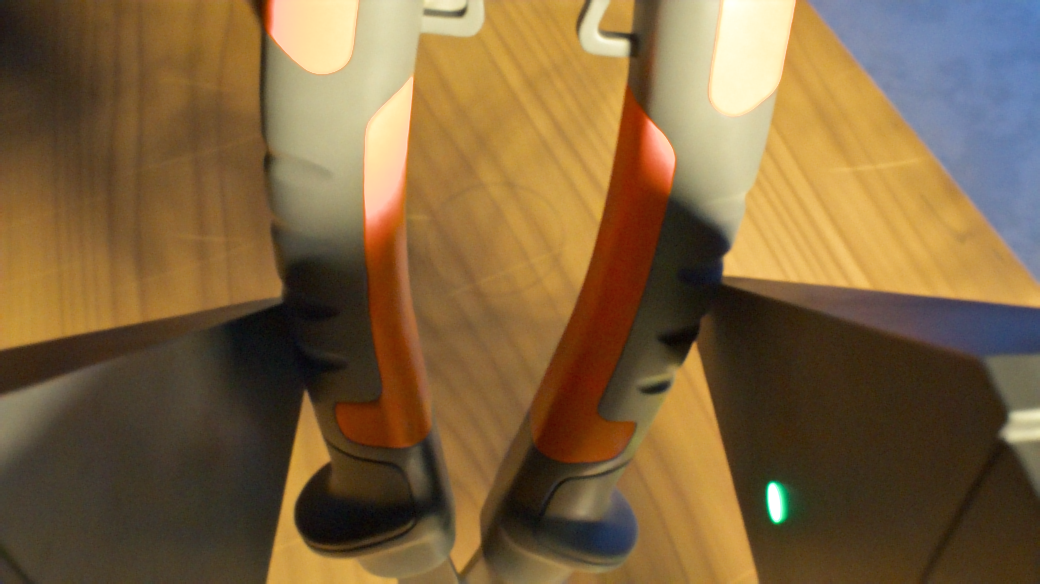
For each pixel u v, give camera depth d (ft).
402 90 0.359
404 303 0.425
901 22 5.983
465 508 1.432
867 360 0.249
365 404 0.442
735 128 0.364
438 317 1.629
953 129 5.457
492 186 1.789
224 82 1.991
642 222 0.389
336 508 0.498
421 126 1.888
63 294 1.702
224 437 0.344
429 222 1.748
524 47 2.001
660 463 1.455
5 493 0.199
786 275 1.638
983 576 0.194
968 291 1.599
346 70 0.343
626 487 1.437
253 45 2.052
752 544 0.389
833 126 1.825
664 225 0.386
